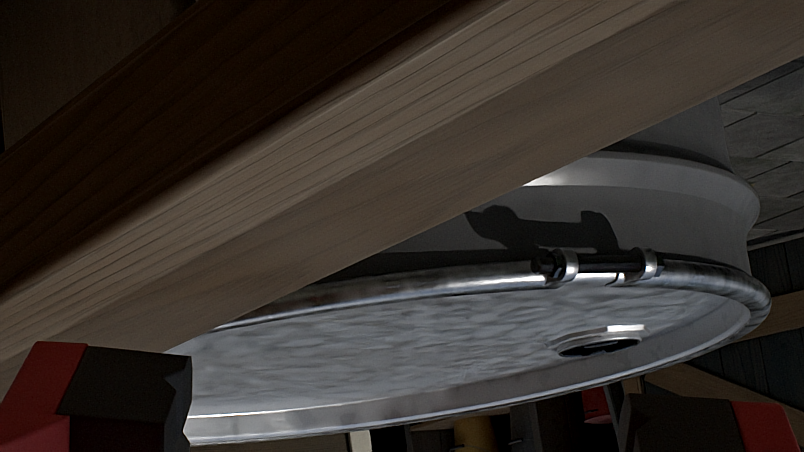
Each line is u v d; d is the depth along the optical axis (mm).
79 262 435
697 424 155
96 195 417
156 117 393
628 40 327
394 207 426
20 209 453
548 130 379
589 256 1091
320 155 373
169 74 389
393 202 421
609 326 1441
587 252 1122
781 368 5365
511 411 7364
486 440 7540
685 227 1190
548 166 408
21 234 452
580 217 1127
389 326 1303
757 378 5403
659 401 159
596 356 1584
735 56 346
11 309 476
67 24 516
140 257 439
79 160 425
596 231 1130
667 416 156
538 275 1089
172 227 415
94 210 418
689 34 329
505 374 1625
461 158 391
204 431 1604
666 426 154
